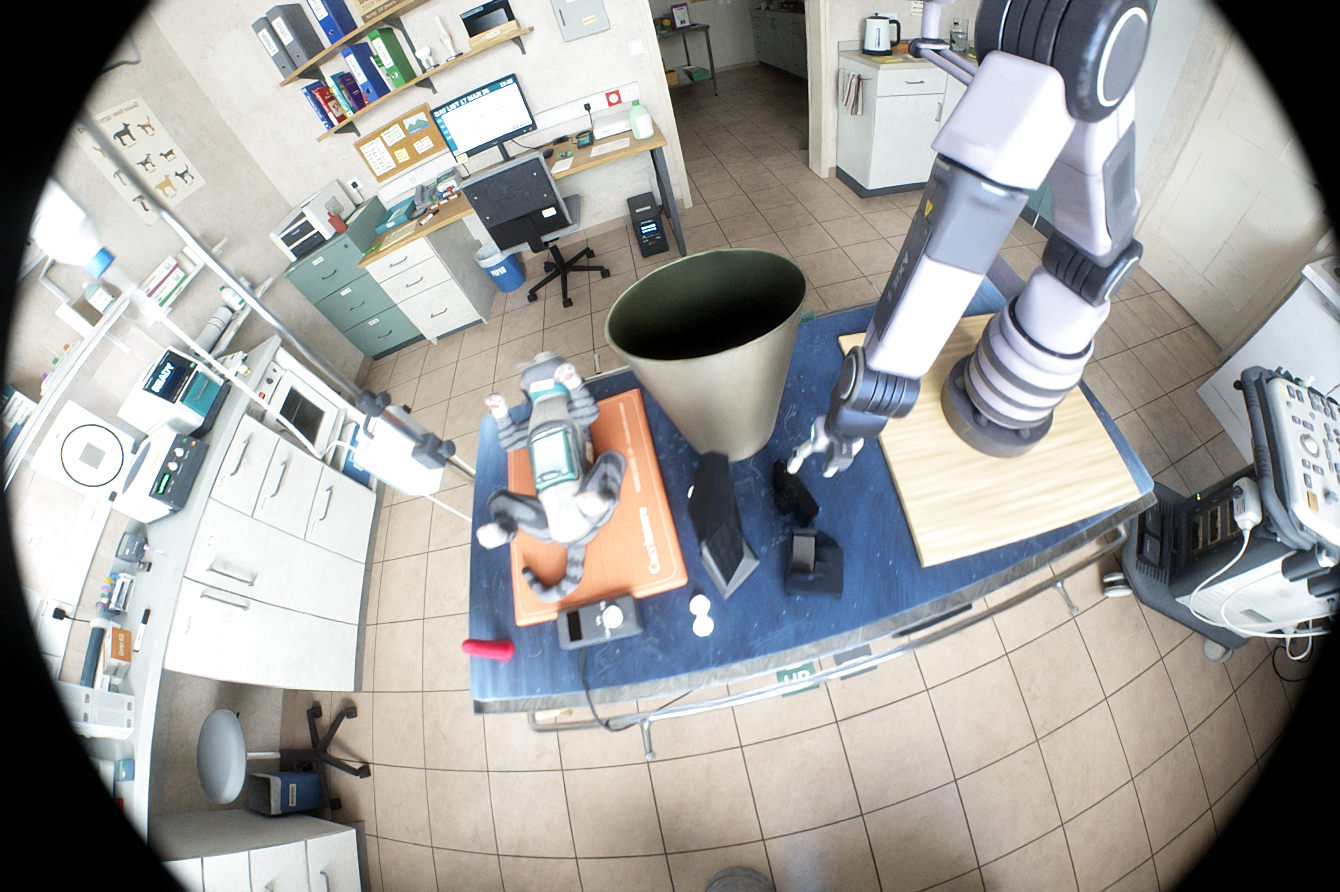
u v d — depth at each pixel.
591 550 0.637
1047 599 1.006
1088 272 0.323
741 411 0.551
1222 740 0.525
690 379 0.471
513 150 2.071
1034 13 0.109
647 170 2.298
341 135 1.649
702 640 0.545
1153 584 0.790
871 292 1.880
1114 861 0.493
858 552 0.567
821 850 0.791
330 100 1.390
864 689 1.025
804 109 3.535
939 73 1.623
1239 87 0.633
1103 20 0.085
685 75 4.420
